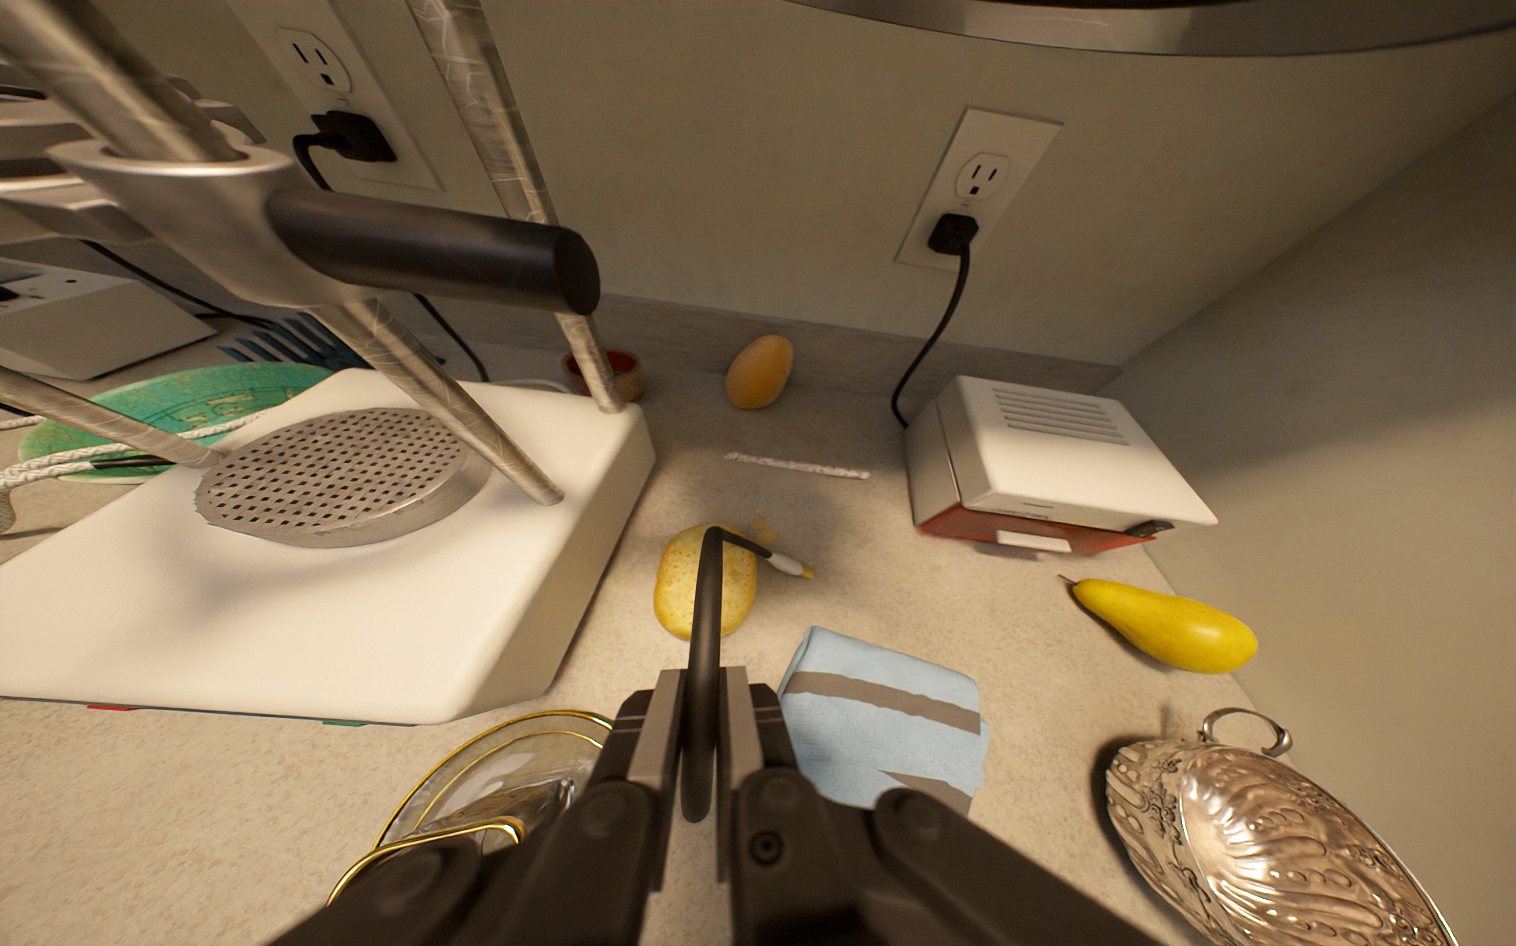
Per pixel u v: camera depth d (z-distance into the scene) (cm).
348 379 23.5
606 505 23.0
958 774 20.0
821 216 29.7
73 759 17.1
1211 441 31.5
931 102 23.2
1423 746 19.6
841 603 27.2
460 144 27.2
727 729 6.6
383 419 18.9
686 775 8.0
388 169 28.7
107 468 22.7
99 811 16.2
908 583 29.0
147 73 5.1
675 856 17.4
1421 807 19.4
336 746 18.5
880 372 43.2
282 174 6.1
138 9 22.2
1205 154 24.4
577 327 17.7
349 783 17.7
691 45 21.8
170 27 22.8
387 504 15.7
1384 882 16.6
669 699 7.5
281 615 14.1
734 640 24.4
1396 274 23.7
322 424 18.2
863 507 33.8
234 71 24.5
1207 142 23.9
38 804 16.1
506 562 16.7
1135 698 25.1
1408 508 21.5
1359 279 25.2
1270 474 27.5
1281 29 5.9
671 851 17.5
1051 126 23.5
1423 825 19.2
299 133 27.3
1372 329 24.2
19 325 28.6
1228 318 32.1
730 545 23.4
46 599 13.5
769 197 28.8
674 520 30.3
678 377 44.2
